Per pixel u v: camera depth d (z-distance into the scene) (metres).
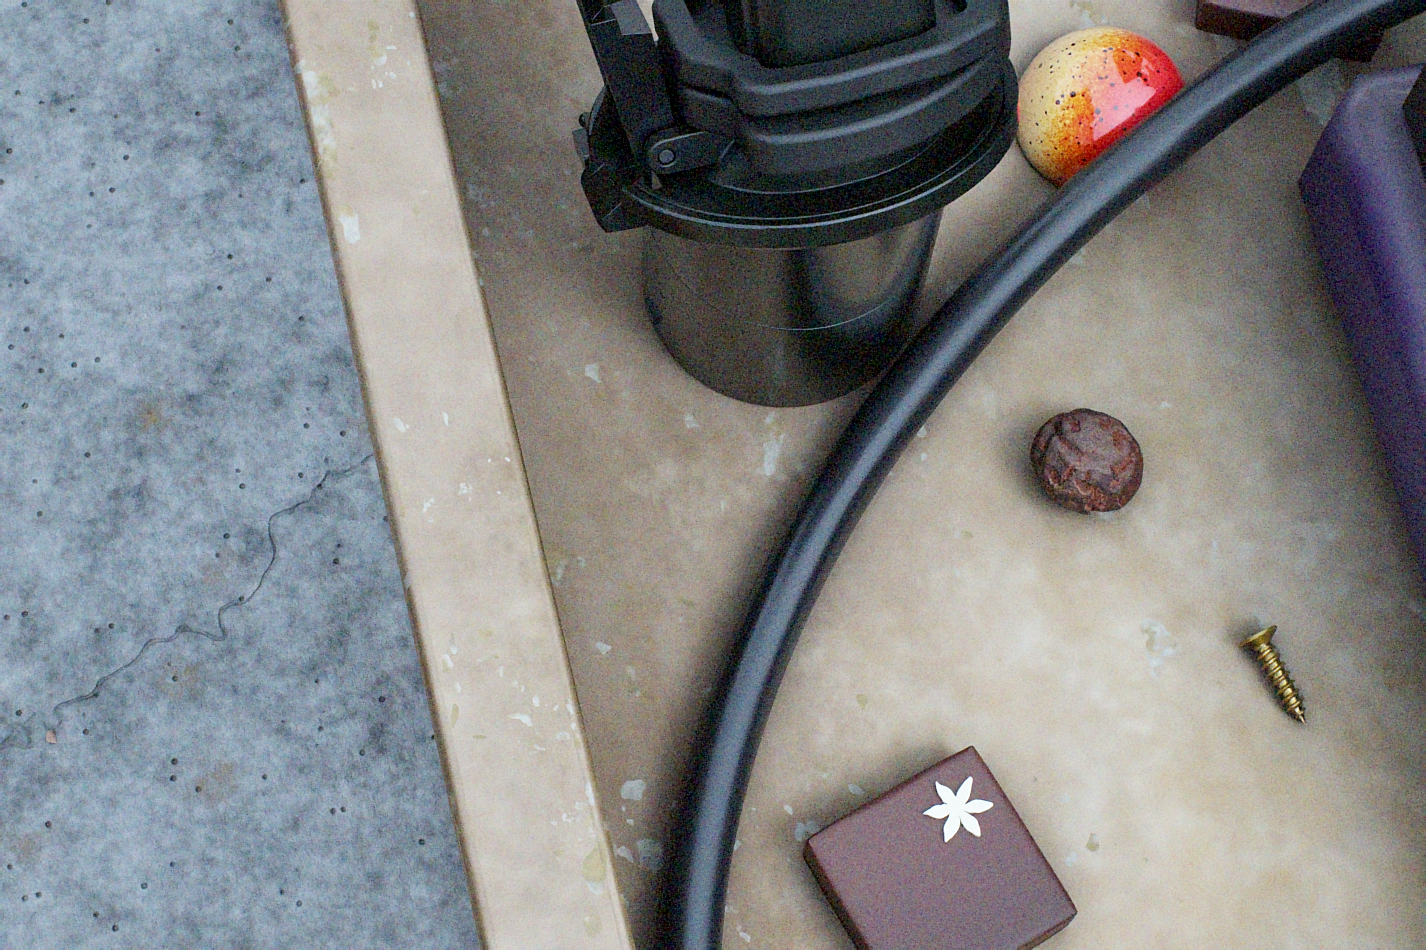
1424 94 0.489
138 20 1.481
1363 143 0.504
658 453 0.521
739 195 0.459
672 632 0.511
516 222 0.533
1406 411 0.497
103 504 1.405
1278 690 0.509
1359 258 0.504
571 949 0.434
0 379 1.422
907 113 0.443
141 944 1.343
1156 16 0.550
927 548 0.517
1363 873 0.503
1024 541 0.518
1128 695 0.511
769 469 0.521
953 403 0.526
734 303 0.486
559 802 0.440
